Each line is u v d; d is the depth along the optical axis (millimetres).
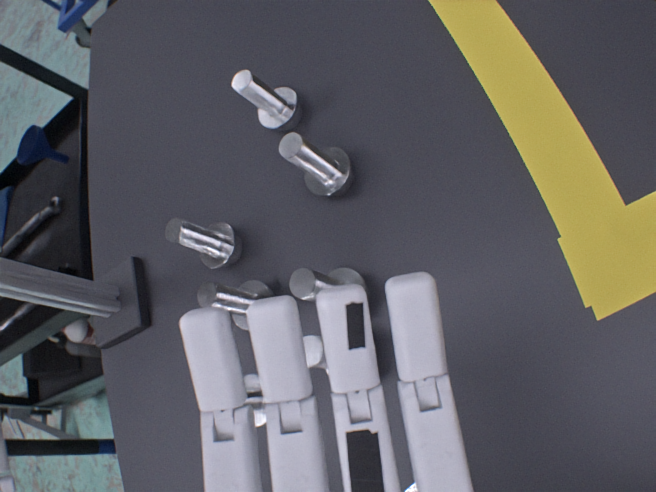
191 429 344
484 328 261
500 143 278
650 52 239
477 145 285
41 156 879
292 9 390
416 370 143
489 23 297
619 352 222
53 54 2350
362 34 347
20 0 3065
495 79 288
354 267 309
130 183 442
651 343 214
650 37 240
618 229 234
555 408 232
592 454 216
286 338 143
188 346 144
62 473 1555
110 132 482
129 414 380
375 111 326
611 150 244
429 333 142
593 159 248
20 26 2853
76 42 2019
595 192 245
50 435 1629
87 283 372
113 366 401
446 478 130
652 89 236
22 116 2357
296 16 385
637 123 238
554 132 263
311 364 244
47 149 888
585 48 261
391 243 300
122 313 390
